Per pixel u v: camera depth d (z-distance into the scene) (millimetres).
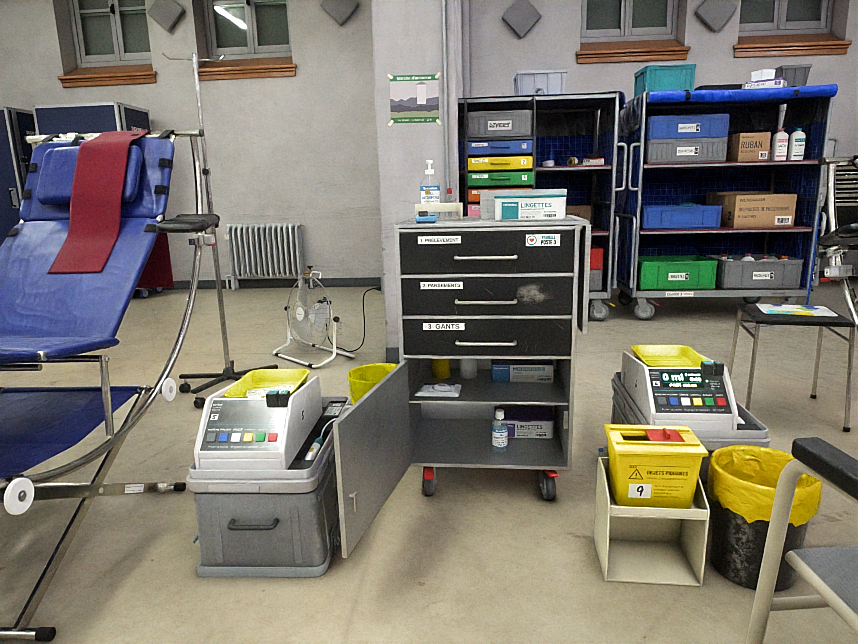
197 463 1562
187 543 1742
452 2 3042
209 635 1371
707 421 1722
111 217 2033
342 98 6004
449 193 1933
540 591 1493
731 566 1496
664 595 1464
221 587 1541
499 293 1756
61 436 1672
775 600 959
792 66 4135
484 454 1968
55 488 1480
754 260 4496
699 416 1721
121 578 1586
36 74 6182
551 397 1897
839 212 5255
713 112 4704
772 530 909
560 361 2057
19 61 6164
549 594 1481
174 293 6332
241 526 1511
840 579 860
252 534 1556
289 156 6183
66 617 1440
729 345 3710
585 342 3878
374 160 6125
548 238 1702
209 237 2198
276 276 6354
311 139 6124
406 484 2062
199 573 1584
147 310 5409
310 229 6348
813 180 4193
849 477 731
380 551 1680
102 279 1897
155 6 5863
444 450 2007
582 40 5939
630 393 1992
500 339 1789
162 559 1667
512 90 5861
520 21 5640
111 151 2086
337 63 5928
